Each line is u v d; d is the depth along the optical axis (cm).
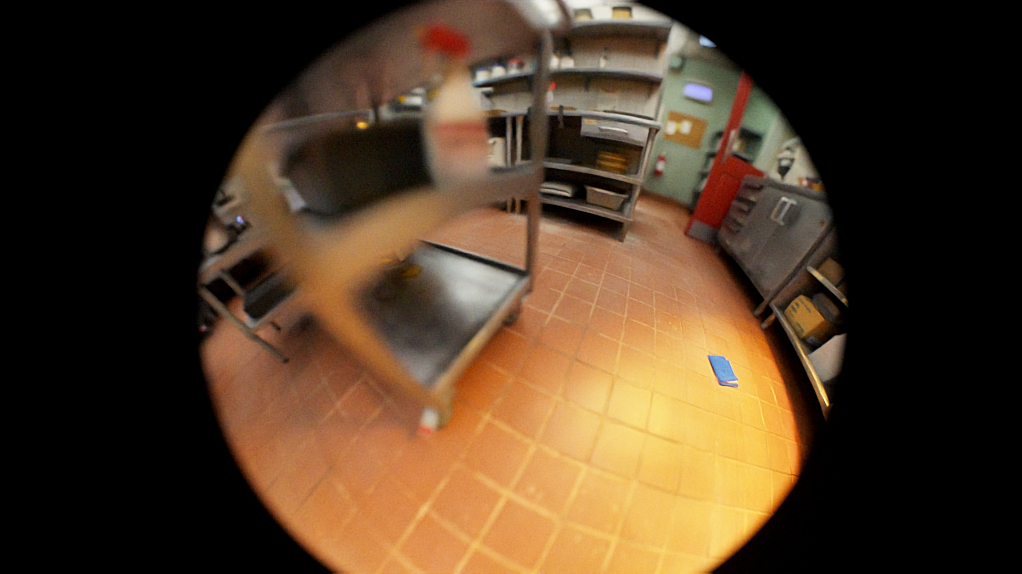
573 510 31.4
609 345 67.7
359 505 26.2
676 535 21.9
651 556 19.7
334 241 11.3
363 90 24.7
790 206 49.4
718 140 180.7
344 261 12.8
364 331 16.8
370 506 26.8
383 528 23.7
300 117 22.2
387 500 29.2
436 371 38.6
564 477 37.8
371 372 55.6
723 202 127.0
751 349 62.0
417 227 18.8
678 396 51.2
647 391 53.9
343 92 21.6
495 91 138.0
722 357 60.2
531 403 52.9
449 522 28.3
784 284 56.8
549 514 31.1
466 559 22.2
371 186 26.0
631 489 33.6
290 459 27.6
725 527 18.8
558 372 60.2
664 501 29.3
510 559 22.9
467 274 63.8
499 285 59.8
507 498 33.9
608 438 44.5
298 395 43.1
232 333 54.1
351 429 40.5
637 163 136.1
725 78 104.2
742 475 27.3
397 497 30.4
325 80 14.4
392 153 25.6
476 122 22.2
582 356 64.6
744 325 74.3
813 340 38.7
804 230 41.2
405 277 61.6
